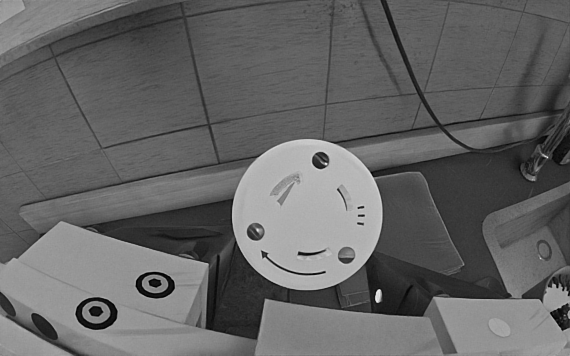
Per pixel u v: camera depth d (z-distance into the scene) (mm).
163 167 450
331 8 315
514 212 481
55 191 427
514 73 443
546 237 623
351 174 112
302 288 108
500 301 72
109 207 459
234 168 461
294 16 316
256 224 108
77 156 388
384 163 529
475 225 474
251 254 108
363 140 488
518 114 540
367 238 111
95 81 312
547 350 55
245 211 109
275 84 383
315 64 372
